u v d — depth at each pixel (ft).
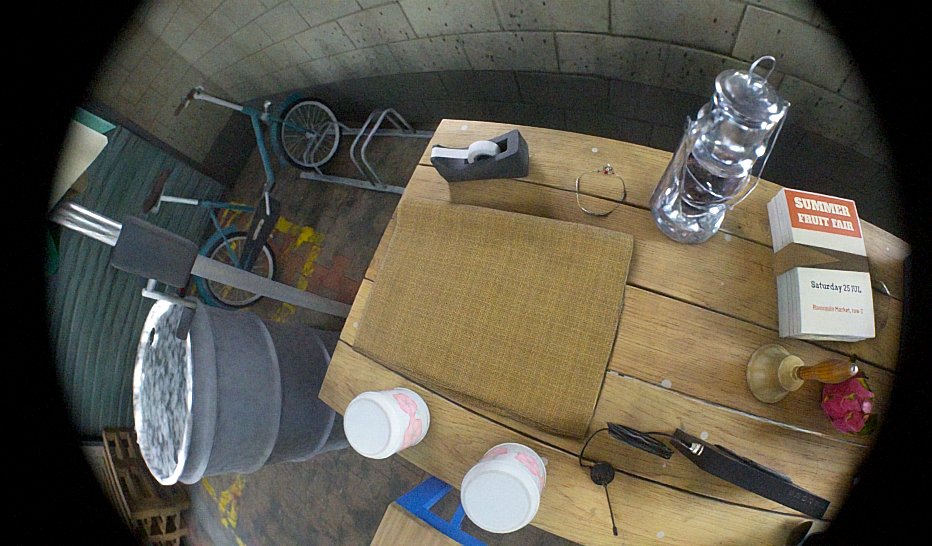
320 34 3.888
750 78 0.602
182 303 1.318
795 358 0.828
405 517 1.197
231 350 2.421
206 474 2.021
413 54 3.961
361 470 4.065
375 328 1.622
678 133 3.493
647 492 1.015
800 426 0.849
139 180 5.319
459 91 4.501
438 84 4.504
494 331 1.425
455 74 4.156
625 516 1.008
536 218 1.486
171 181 6.203
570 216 1.494
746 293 1.114
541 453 1.211
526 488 0.881
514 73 3.770
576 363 1.268
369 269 1.782
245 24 3.803
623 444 1.117
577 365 1.264
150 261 1.057
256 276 1.758
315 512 4.053
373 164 5.854
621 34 2.551
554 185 1.572
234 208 4.699
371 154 5.975
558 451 1.193
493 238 1.555
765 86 0.581
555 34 2.912
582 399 1.213
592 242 1.352
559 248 1.420
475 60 3.745
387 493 3.838
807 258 0.902
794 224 0.958
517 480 0.897
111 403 5.170
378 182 5.638
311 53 4.419
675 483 0.987
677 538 0.894
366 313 1.668
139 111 4.613
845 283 0.803
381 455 1.075
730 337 1.092
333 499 4.042
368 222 5.406
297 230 6.053
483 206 1.664
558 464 1.174
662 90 2.978
